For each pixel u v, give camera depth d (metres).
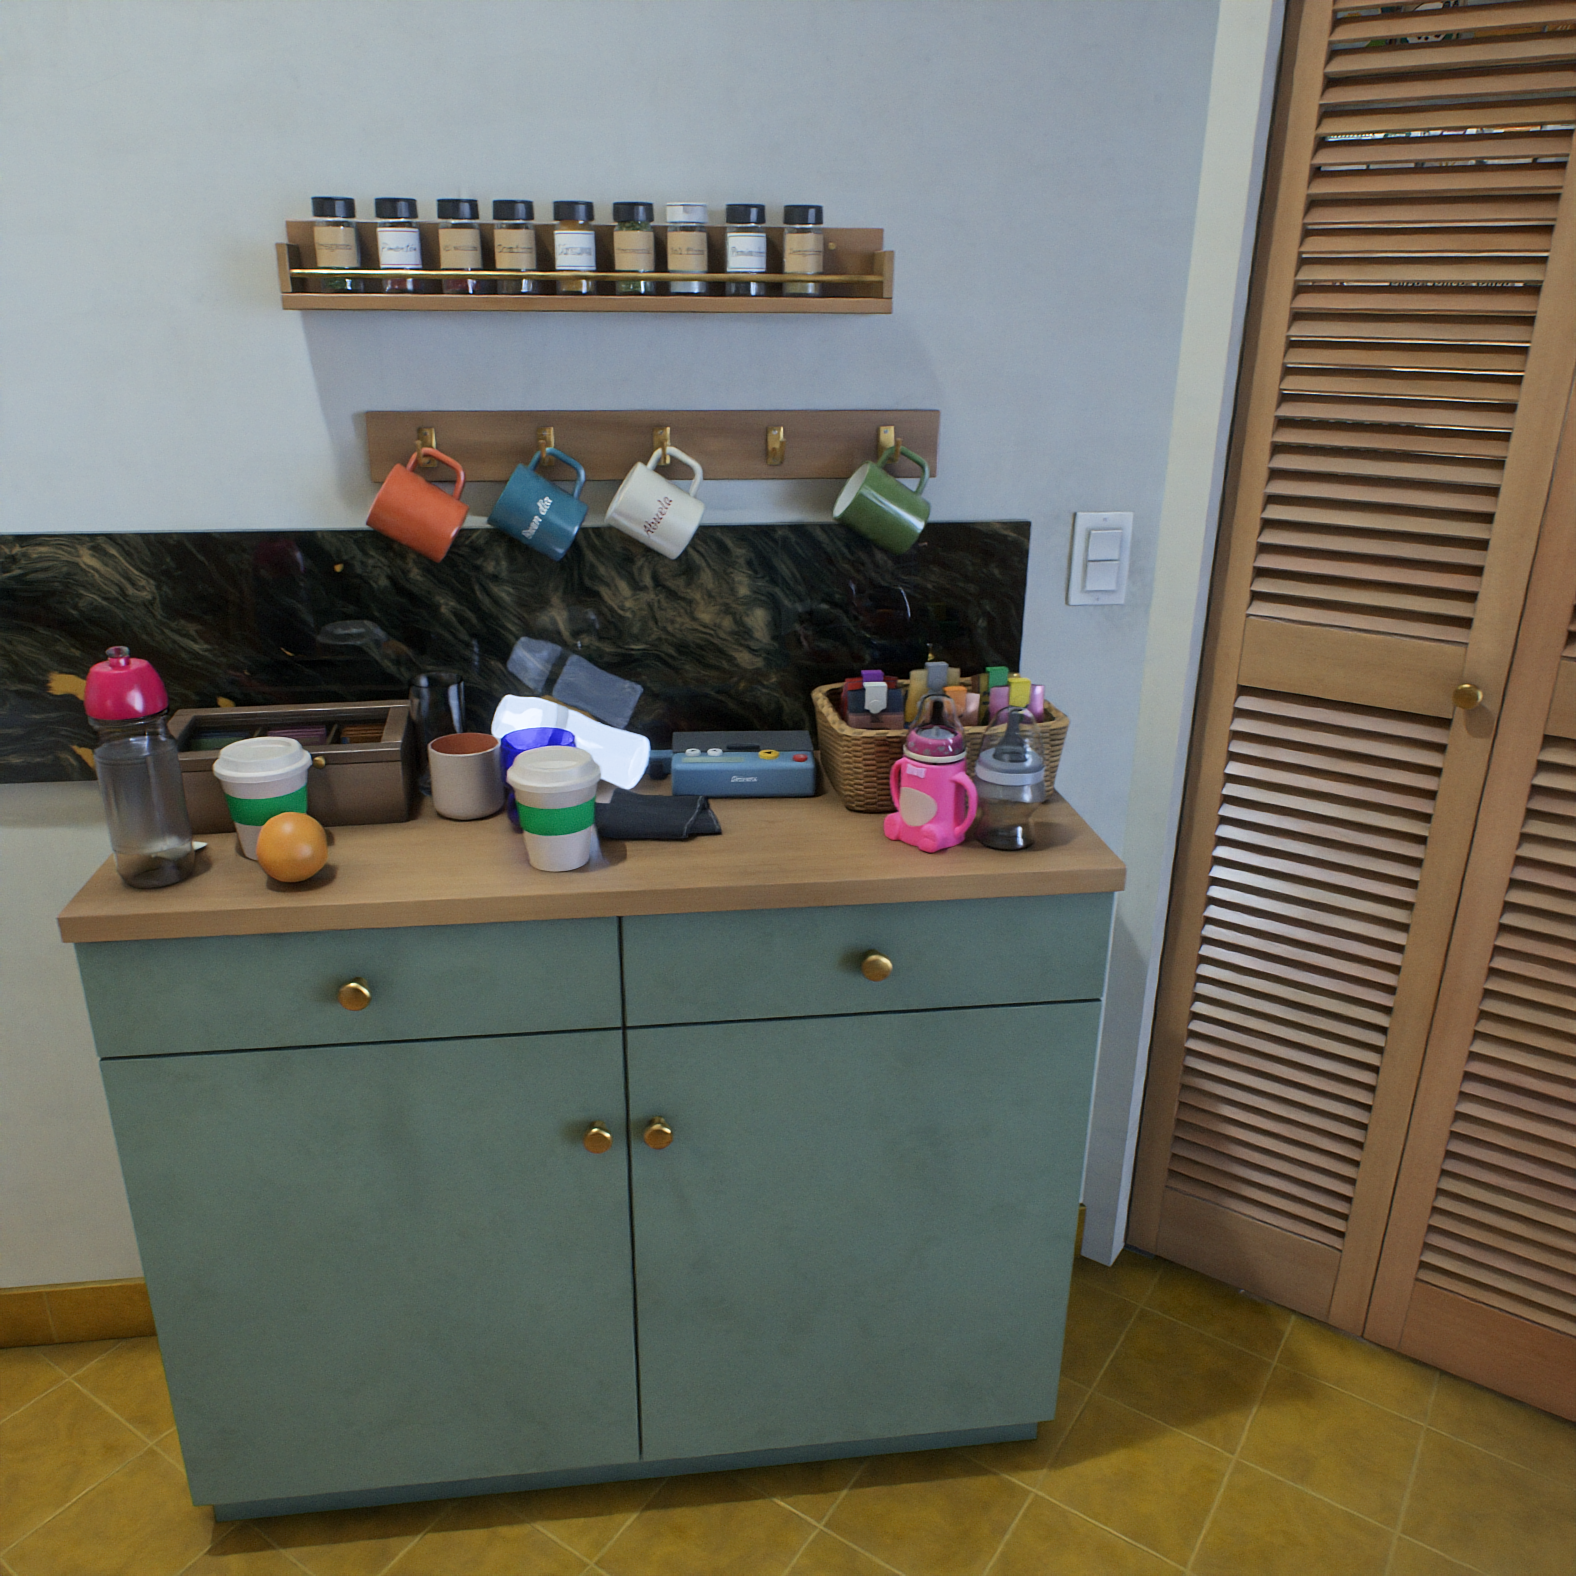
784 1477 1.690
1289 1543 1.607
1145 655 1.730
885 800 1.483
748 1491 1.670
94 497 1.493
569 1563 1.573
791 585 1.614
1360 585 1.618
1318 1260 1.910
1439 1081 1.730
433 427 1.497
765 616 1.624
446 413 1.494
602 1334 1.520
